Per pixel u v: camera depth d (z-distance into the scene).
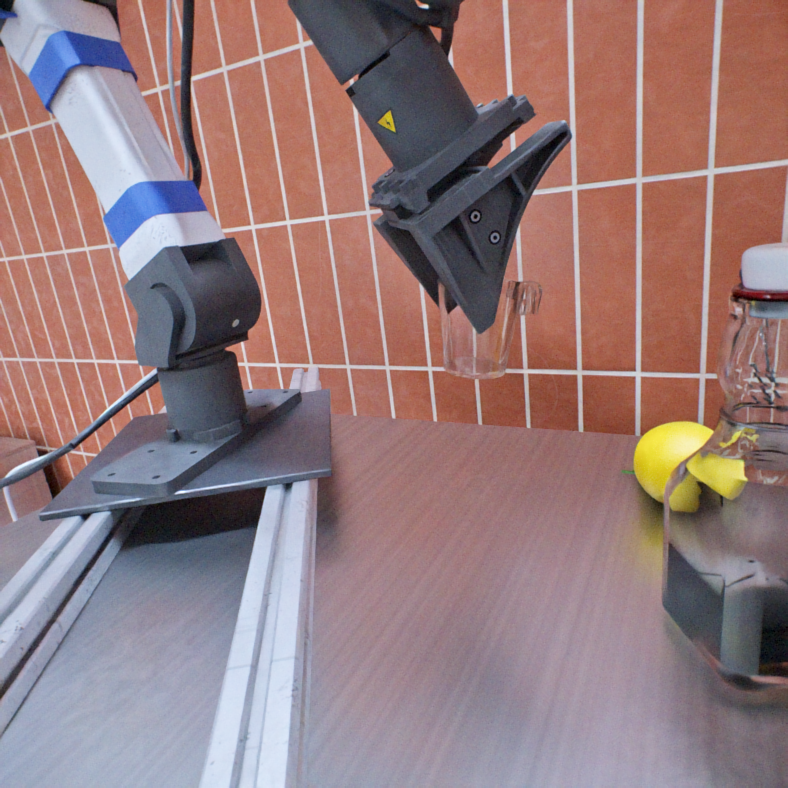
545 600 0.292
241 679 0.223
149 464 0.408
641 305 0.623
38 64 0.399
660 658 0.248
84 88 0.391
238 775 0.187
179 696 0.258
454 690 0.244
